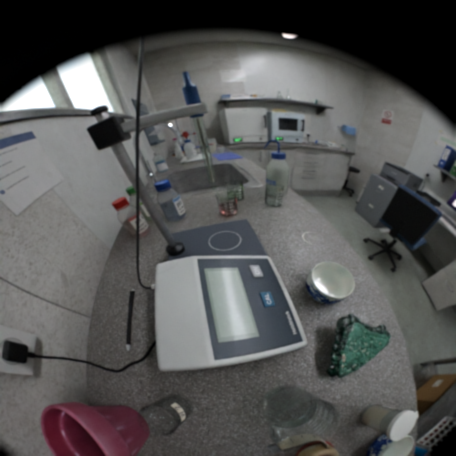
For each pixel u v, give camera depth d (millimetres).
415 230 632
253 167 666
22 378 105
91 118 253
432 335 632
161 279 232
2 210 114
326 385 165
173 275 233
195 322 187
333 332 211
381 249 1271
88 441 90
